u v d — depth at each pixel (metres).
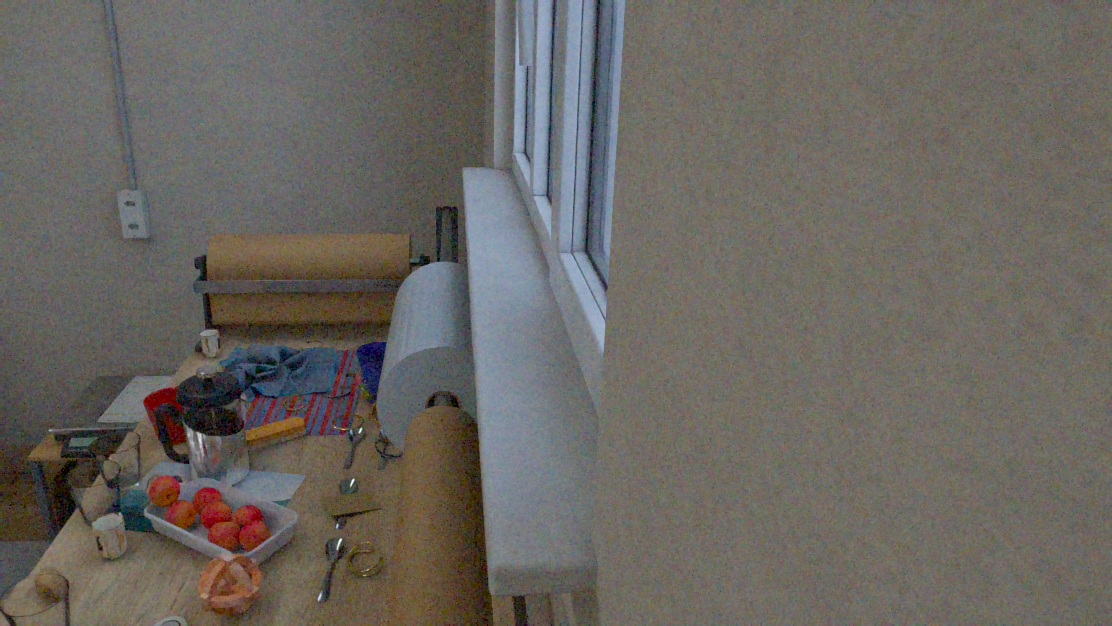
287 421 1.598
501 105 1.934
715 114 0.307
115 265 2.566
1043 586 0.134
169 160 2.468
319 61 2.418
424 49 2.444
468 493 0.866
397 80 2.468
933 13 0.165
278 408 1.704
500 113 1.940
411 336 1.164
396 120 2.512
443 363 1.111
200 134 2.451
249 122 2.457
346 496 1.397
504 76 1.909
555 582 0.577
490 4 2.086
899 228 0.180
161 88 2.387
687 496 0.351
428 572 0.727
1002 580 0.145
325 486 1.437
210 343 1.915
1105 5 0.119
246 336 2.070
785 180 0.243
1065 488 0.129
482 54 2.471
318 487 1.433
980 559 0.152
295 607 1.141
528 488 0.663
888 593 0.185
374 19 2.393
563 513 0.631
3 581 2.355
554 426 0.764
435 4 2.399
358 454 1.545
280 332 2.103
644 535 0.432
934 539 0.167
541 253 1.309
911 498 0.176
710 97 0.313
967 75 0.154
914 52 0.172
